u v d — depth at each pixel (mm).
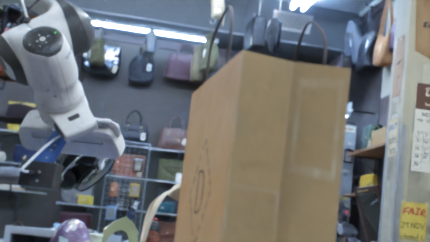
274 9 6618
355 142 6404
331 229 752
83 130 1432
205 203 813
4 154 6237
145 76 6693
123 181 6666
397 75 3827
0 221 6387
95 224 6562
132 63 6722
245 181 737
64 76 1394
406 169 3658
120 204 6328
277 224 750
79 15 1482
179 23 6580
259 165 747
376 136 5257
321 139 767
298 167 763
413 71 3735
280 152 762
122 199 6474
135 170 6358
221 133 786
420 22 3776
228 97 778
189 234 875
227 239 720
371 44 5980
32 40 1369
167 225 6529
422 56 3757
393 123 3782
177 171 6609
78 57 6717
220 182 756
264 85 756
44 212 6478
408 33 3763
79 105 1455
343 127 769
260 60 756
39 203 6478
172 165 6611
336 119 771
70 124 1431
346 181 5991
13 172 4816
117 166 6515
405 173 3654
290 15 6658
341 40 6853
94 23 6565
